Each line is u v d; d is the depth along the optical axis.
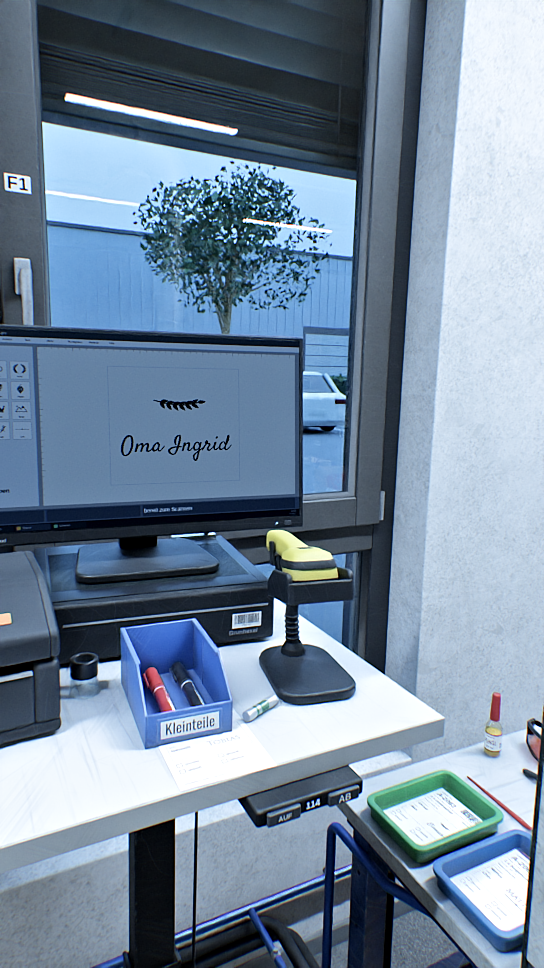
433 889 0.904
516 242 1.677
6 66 1.207
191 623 0.869
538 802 0.717
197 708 0.718
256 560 1.641
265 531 1.618
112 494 1.001
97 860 1.430
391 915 1.267
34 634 0.700
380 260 1.638
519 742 1.263
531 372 1.779
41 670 0.706
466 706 1.884
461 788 1.085
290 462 1.098
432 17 1.586
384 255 1.641
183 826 1.533
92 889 1.436
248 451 1.070
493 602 1.864
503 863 0.946
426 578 1.732
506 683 1.946
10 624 0.701
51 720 0.723
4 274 1.260
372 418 1.709
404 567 1.794
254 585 0.965
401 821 1.027
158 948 1.047
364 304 1.648
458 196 1.570
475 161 1.575
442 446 1.680
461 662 1.845
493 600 1.862
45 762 0.679
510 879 0.917
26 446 0.953
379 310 1.662
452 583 1.778
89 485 0.988
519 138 1.624
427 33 1.603
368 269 1.628
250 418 1.067
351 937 1.126
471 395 1.696
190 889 1.553
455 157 1.547
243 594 0.954
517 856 0.960
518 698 1.982
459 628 1.819
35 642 0.698
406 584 1.791
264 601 0.968
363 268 1.635
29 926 1.384
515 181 1.641
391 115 1.584
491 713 1.207
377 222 1.616
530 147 1.644
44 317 1.305
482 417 1.726
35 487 0.962
